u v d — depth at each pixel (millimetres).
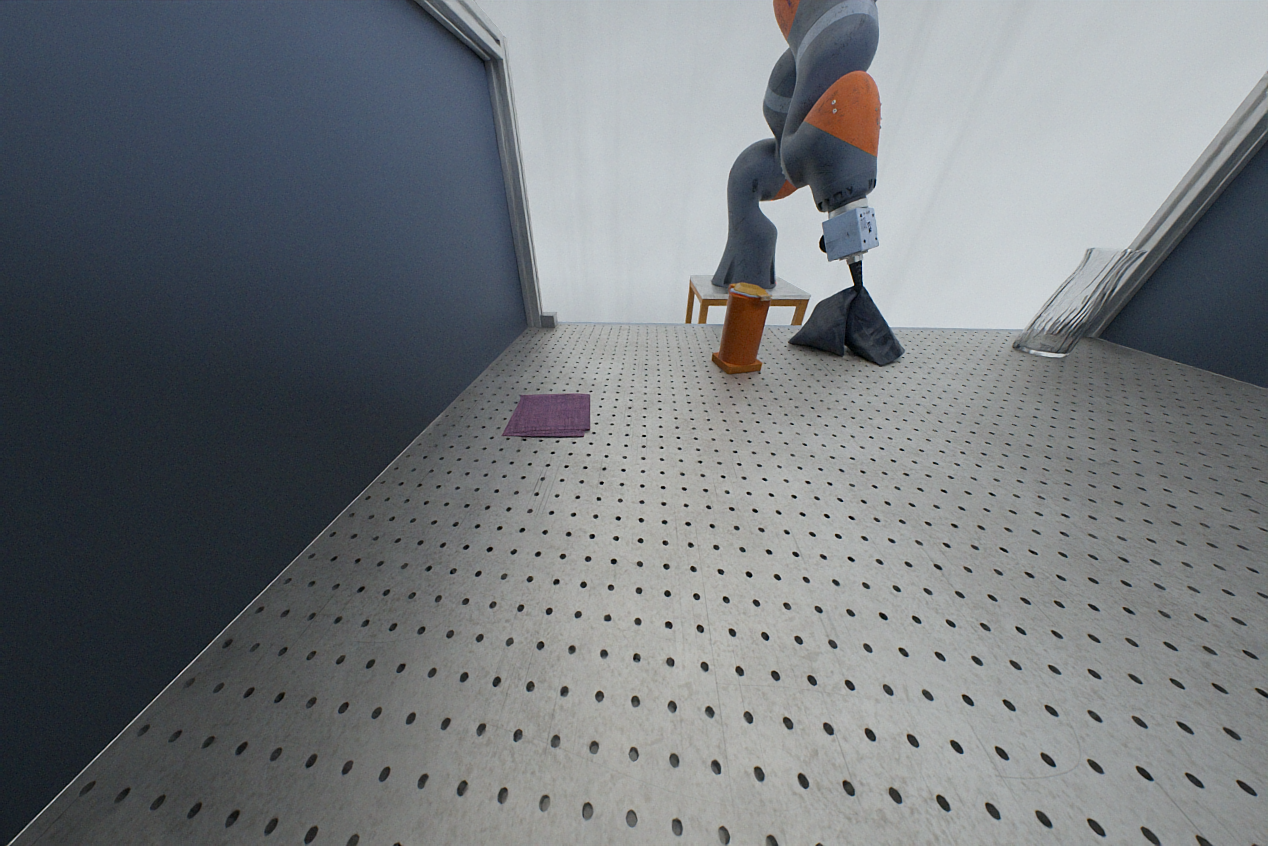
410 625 261
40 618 180
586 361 698
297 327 305
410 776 192
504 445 457
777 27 2178
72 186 184
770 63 2273
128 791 192
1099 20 989
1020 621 255
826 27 589
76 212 185
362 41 359
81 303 188
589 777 190
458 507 364
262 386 279
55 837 175
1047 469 397
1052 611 261
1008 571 290
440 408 527
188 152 229
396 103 410
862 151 570
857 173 582
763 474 398
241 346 264
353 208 357
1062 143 1063
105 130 194
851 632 251
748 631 253
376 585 290
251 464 274
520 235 780
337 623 269
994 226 1264
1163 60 856
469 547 321
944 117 1519
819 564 299
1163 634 246
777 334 817
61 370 183
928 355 690
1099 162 970
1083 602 266
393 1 398
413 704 220
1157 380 579
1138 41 904
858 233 595
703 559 305
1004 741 199
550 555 312
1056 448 429
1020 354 685
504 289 743
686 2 2173
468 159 575
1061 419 484
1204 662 231
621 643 248
